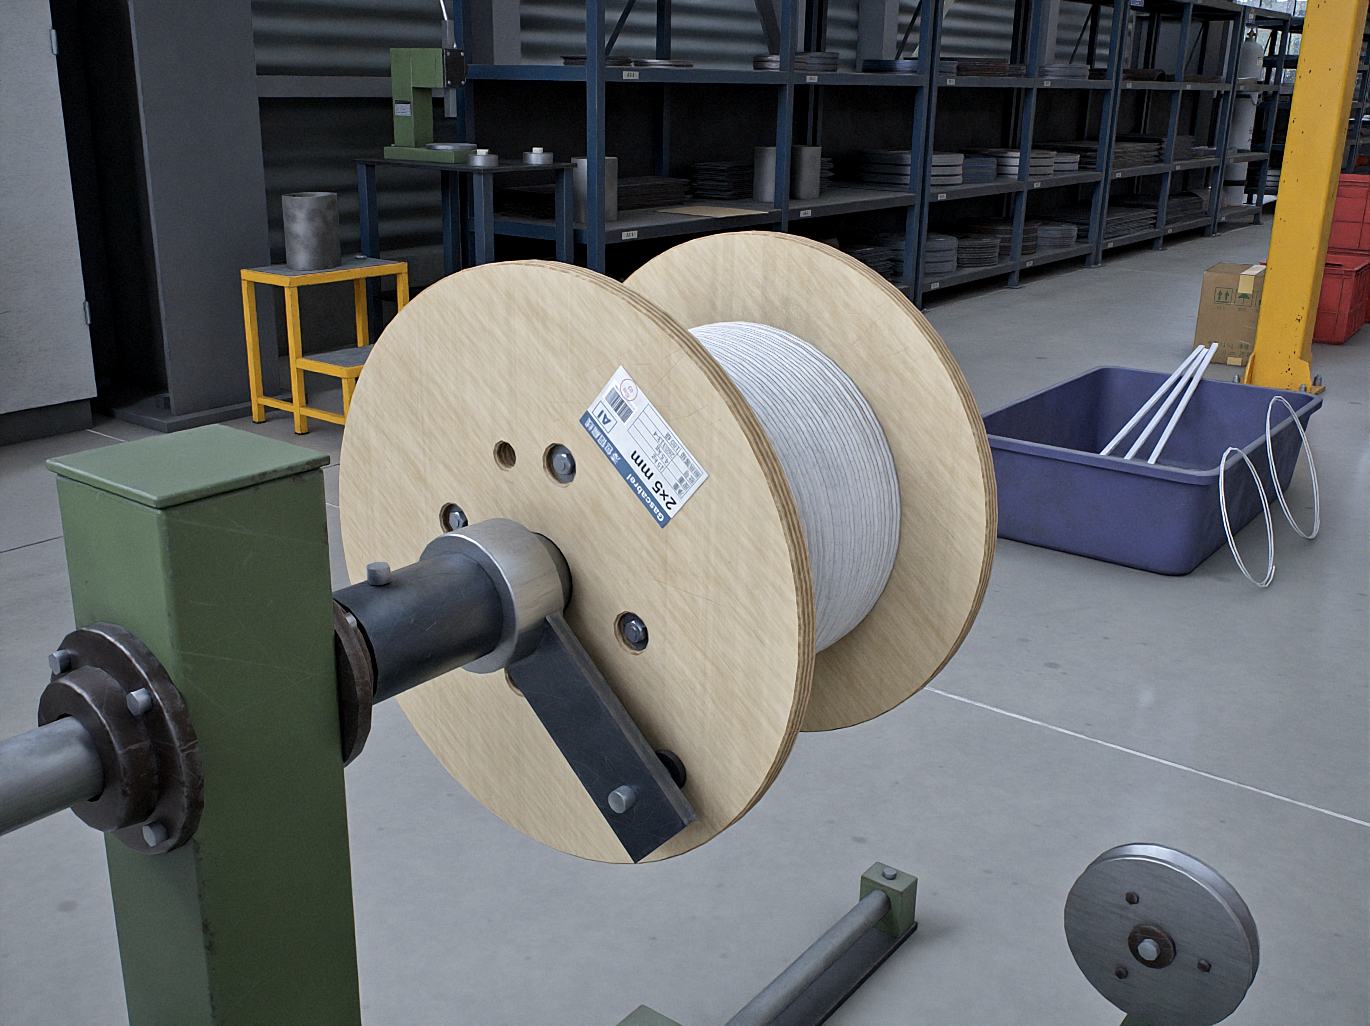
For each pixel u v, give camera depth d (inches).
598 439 31.38
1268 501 125.97
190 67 141.55
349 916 28.37
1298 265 168.91
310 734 26.46
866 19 299.12
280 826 26.32
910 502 37.62
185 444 25.79
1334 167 165.31
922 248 227.74
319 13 189.17
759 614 29.68
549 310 31.39
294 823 26.60
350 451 37.28
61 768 23.43
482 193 146.88
